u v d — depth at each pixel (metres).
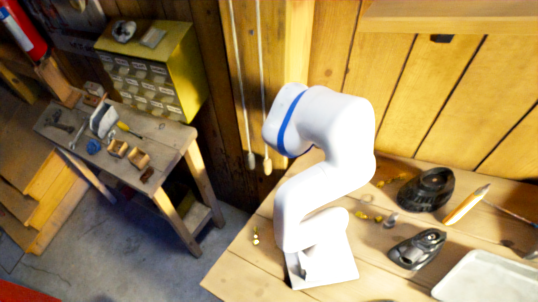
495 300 0.731
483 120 0.721
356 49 0.761
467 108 0.720
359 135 0.458
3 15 1.626
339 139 0.467
